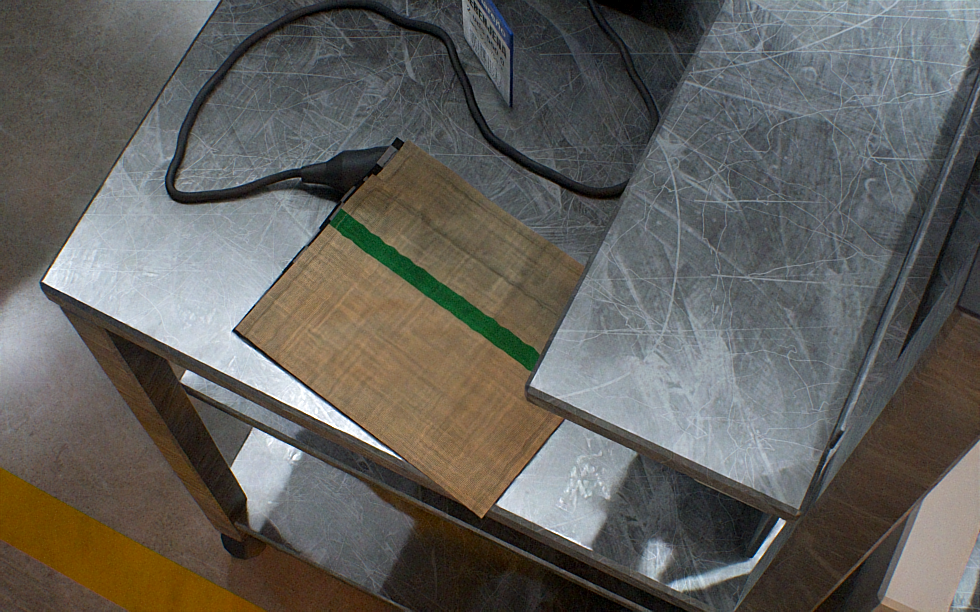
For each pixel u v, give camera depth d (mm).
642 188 847
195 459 1505
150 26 2148
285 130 1178
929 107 865
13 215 2040
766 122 862
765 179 848
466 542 1720
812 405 800
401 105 1185
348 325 1114
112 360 1237
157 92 2108
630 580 1064
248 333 1112
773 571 885
